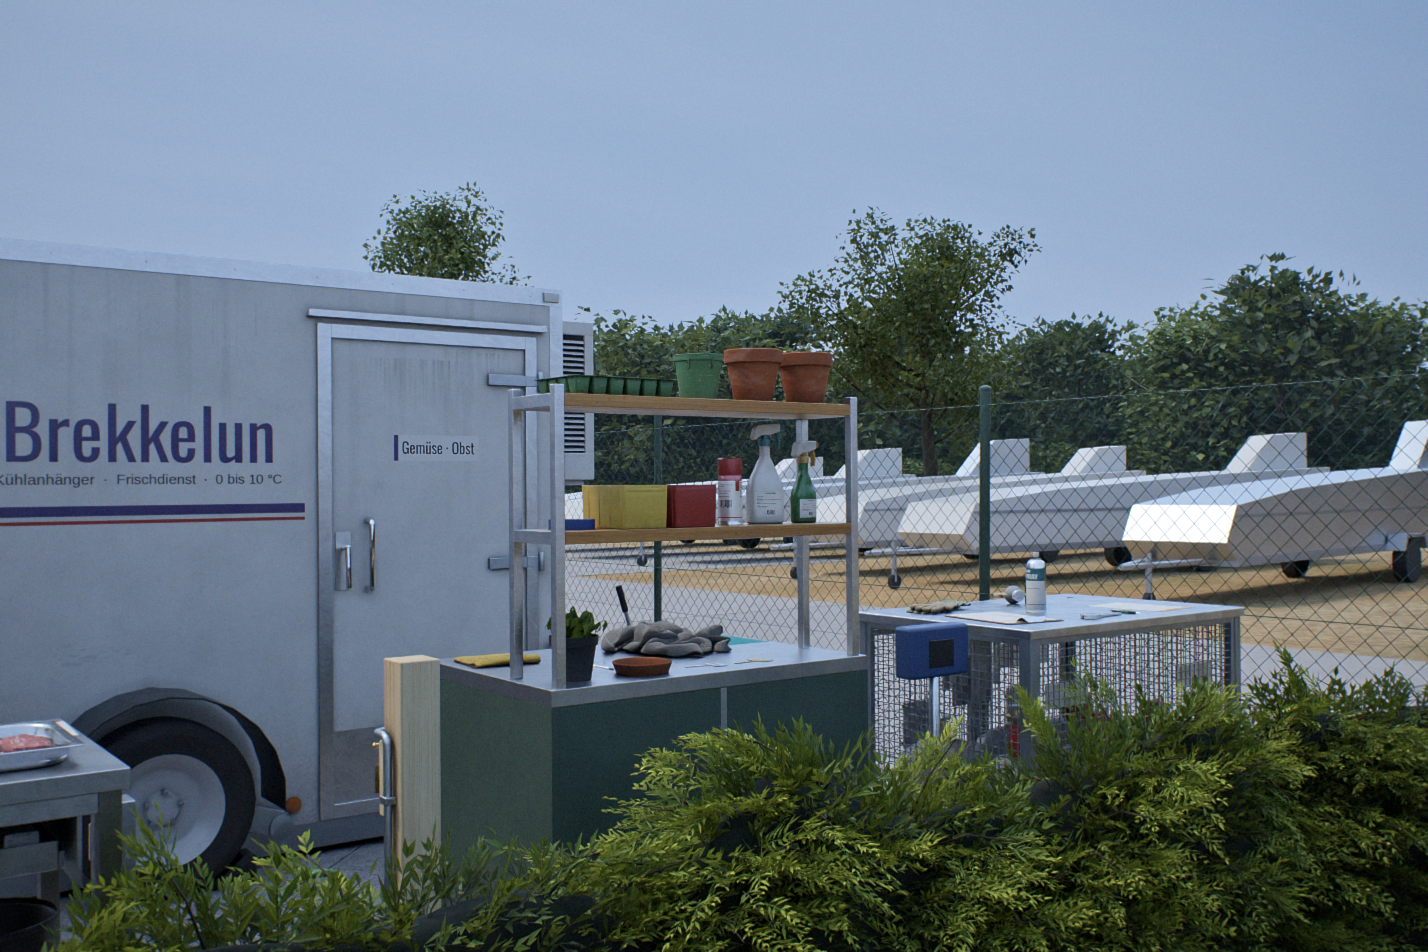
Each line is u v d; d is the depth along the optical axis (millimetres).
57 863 2466
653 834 2294
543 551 5456
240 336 4727
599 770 3052
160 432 4560
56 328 4368
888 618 4335
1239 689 4516
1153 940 2724
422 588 5134
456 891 2029
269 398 4787
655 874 2194
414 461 5120
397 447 5078
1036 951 2608
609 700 3070
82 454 4411
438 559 5176
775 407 3391
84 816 4179
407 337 5095
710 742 2545
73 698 4388
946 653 3825
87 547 4418
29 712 4309
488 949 1944
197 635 4628
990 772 2762
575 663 3105
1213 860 2886
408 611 5099
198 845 4413
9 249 4285
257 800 4746
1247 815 3110
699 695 3225
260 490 4764
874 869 2370
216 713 4664
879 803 2516
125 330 4496
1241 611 4510
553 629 3010
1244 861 2901
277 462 4802
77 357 4406
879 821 2357
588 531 3053
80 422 4408
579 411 3254
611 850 2073
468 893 2020
